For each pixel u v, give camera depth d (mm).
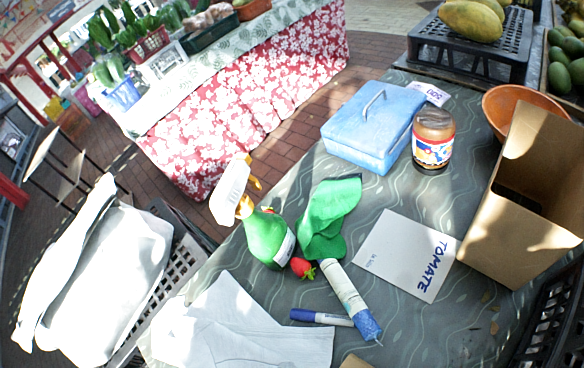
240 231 568
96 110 4772
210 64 1514
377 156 492
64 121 4369
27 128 8739
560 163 297
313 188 574
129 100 1320
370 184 535
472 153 495
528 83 551
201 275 533
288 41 1861
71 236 462
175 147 1610
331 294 433
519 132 329
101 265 509
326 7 1934
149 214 758
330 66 2304
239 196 348
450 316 348
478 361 293
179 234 711
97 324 478
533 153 331
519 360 250
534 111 283
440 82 652
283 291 462
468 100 583
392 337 361
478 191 445
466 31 554
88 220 477
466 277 372
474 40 571
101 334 491
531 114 290
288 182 606
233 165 345
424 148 449
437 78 678
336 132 542
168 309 504
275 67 1896
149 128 1427
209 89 1604
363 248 460
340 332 391
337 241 478
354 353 365
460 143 519
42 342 411
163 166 1604
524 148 340
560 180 313
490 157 475
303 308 433
